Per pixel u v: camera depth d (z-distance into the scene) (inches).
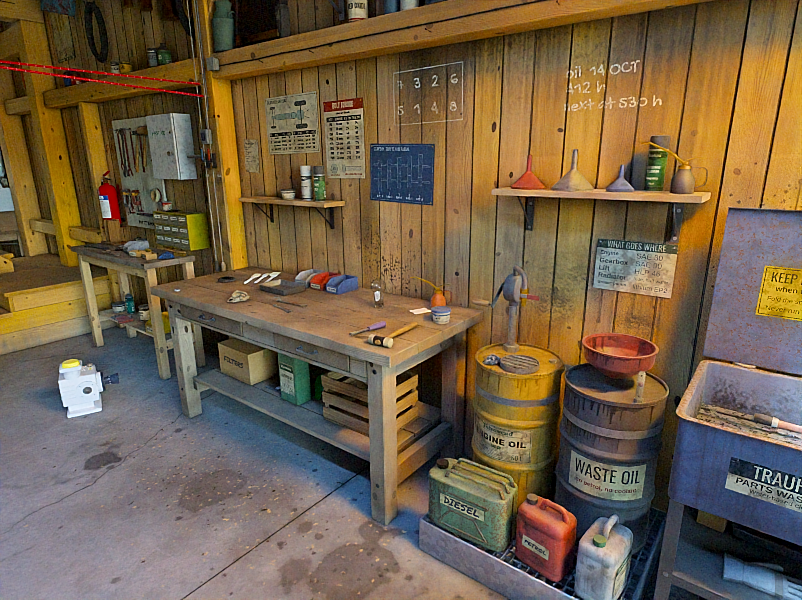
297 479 102.52
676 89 71.28
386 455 85.64
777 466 51.99
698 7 67.71
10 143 222.08
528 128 85.45
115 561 81.97
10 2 179.36
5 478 103.69
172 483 101.61
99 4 161.80
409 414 101.76
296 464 107.55
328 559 81.99
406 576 78.52
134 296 194.16
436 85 94.31
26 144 226.80
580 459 72.95
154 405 133.98
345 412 106.41
